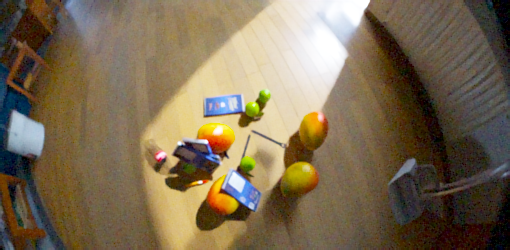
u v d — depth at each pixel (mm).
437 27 363
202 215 583
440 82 476
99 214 559
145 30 904
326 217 566
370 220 541
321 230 549
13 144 337
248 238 553
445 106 473
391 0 655
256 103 673
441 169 564
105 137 684
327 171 625
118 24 967
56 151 654
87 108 740
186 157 567
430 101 653
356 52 816
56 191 569
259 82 751
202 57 803
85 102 754
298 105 714
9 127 296
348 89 738
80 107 746
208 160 575
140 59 823
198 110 715
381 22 849
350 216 558
